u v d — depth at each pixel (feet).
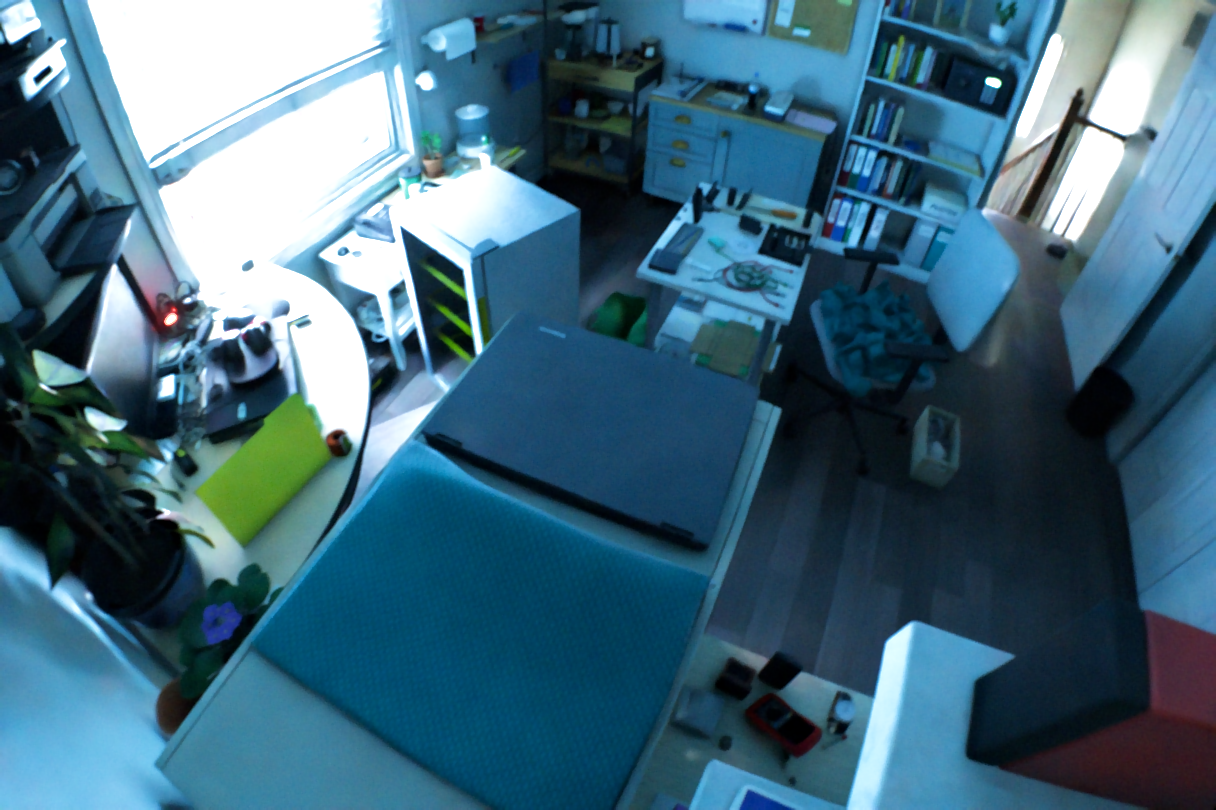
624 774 1.339
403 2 6.775
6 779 0.683
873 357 6.090
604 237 10.795
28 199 2.649
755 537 6.625
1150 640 0.246
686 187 10.822
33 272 2.648
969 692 0.387
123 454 4.198
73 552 2.168
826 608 5.997
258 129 5.674
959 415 7.961
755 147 9.630
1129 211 7.633
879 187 9.589
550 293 6.580
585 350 2.334
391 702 1.443
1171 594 5.074
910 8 7.237
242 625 2.130
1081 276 9.180
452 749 1.367
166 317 5.228
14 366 1.581
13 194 2.735
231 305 5.546
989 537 6.535
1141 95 11.432
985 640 5.612
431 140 8.649
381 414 7.771
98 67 3.727
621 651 1.515
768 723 2.941
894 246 10.604
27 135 3.251
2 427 3.775
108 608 2.654
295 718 1.412
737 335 7.775
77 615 2.380
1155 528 5.832
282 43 5.540
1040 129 16.460
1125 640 0.247
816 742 2.762
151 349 4.518
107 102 3.952
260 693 1.448
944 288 6.363
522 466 1.949
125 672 2.206
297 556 3.709
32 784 0.748
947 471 6.803
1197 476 5.261
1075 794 0.317
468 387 2.186
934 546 6.484
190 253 5.782
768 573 6.306
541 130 11.700
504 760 1.357
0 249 2.406
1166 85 8.140
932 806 0.331
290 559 3.689
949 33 7.208
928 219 9.360
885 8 7.391
